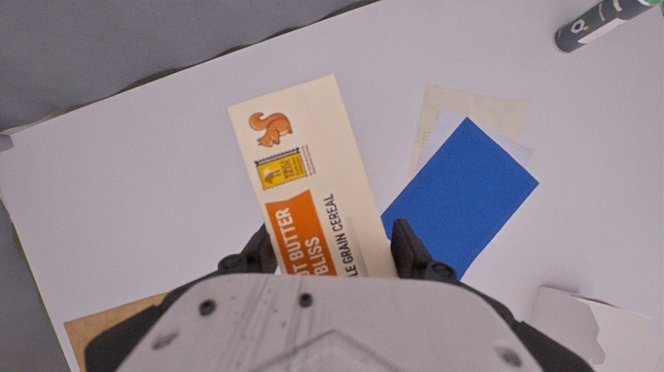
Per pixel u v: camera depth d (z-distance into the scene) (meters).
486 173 0.420
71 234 0.413
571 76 0.423
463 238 0.421
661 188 0.429
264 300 0.059
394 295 0.061
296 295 0.061
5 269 0.385
